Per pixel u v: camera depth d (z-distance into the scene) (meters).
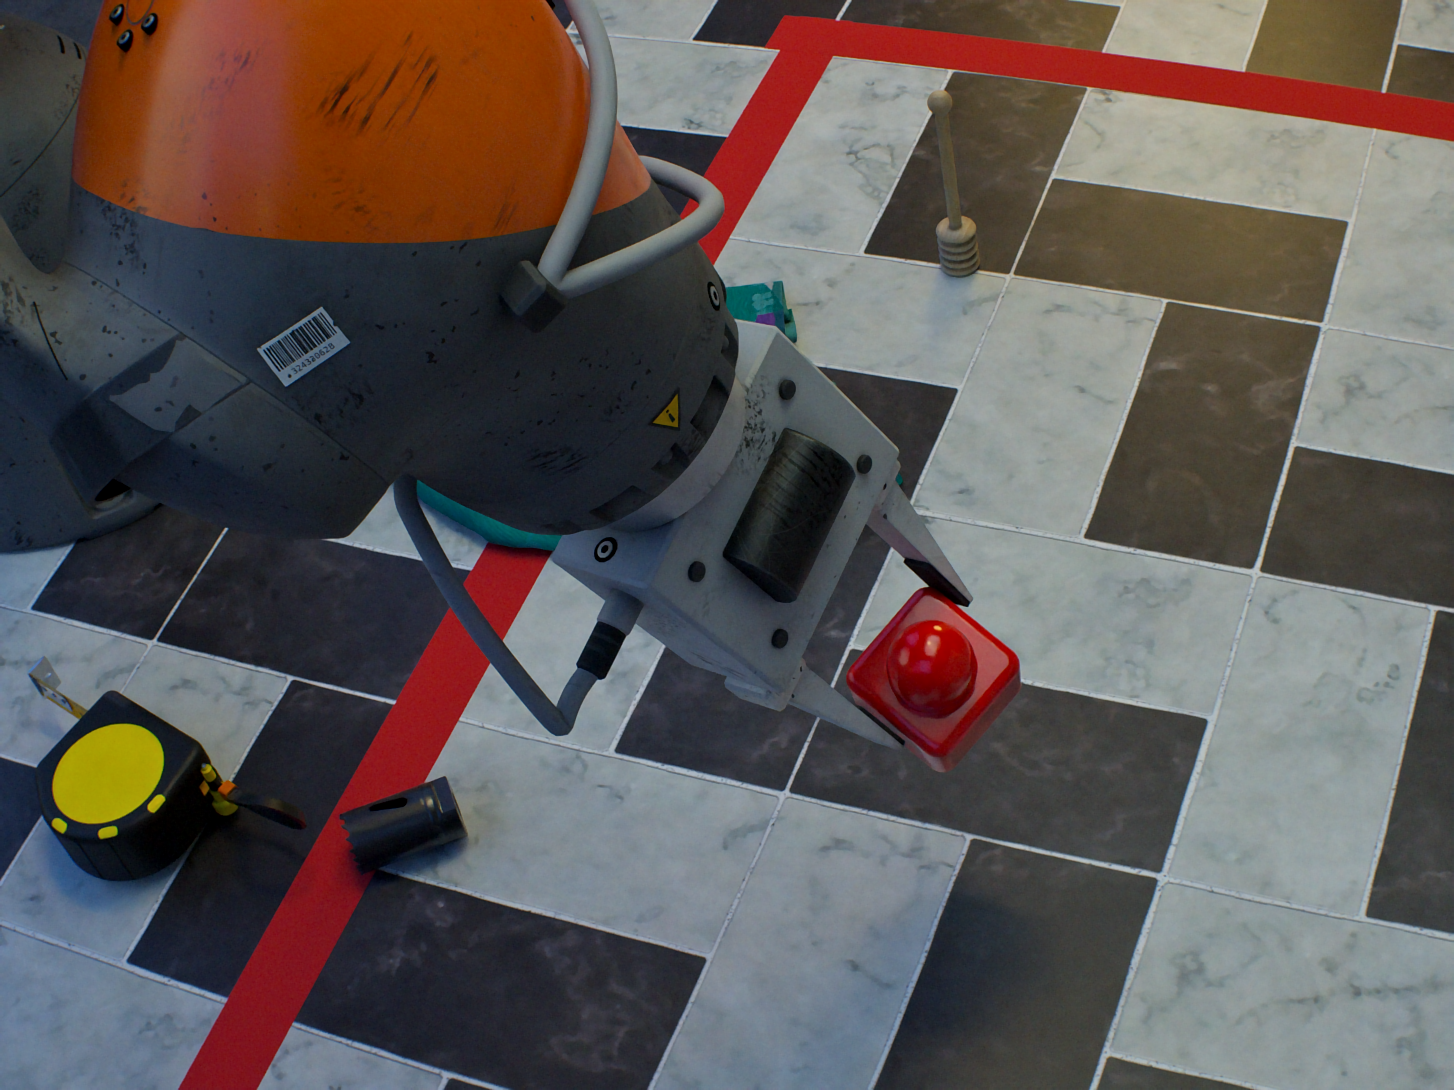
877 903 0.879
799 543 0.661
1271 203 1.116
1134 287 1.090
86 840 0.916
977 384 1.063
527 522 0.609
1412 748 0.881
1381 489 0.976
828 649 0.970
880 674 0.771
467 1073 0.857
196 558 1.074
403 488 0.612
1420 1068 0.785
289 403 0.508
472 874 0.921
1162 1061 0.809
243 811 0.964
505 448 0.568
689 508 0.639
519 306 0.514
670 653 0.984
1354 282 1.067
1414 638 0.918
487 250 0.511
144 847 0.925
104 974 0.916
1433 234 1.082
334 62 0.481
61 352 0.501
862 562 1.000
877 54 1.254
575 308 0.544
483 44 0.501
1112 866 0.871
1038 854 0.881
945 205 1.155
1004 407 1.050
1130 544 0.980
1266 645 0.930
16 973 0.923
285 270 0.493
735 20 1.300
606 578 0.650
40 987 0.916
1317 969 0.822
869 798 0.914
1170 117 1.175
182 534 1.087
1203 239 1.106
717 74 1.266
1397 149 1.129
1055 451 1.025
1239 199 1.122
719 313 0.603
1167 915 0.851
